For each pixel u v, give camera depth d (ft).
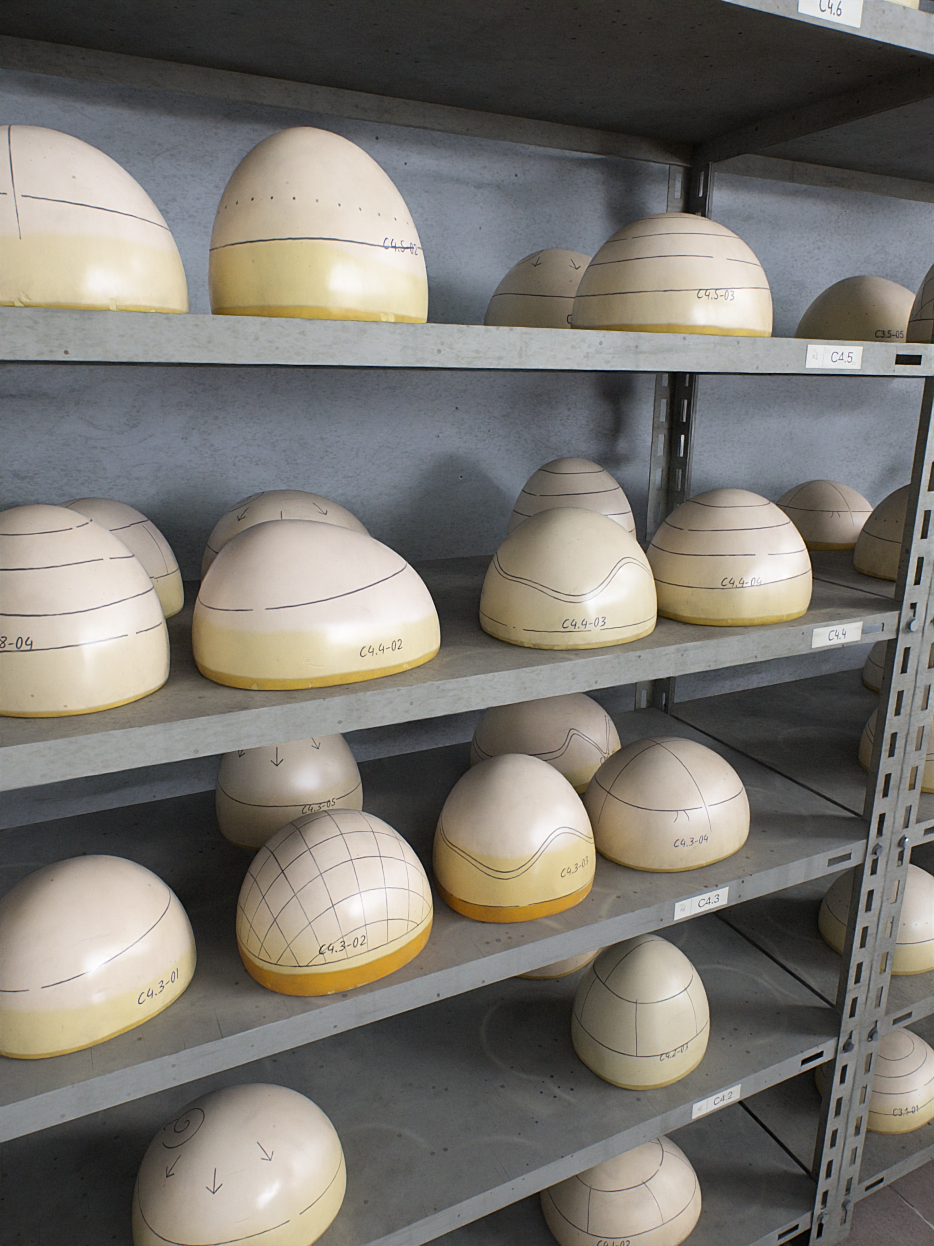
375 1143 3.019
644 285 2.502
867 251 4.963
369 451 3.943
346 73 3.027
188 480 3.627
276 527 2.306
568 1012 3.654
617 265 2.559
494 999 3.725
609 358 2.290
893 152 3.978
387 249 2.078
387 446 3.976
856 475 5.361
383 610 2.297
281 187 1.969
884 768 3.227
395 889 2.505
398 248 2.105
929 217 5.111
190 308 3.471
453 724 4.498
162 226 1.928
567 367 2.242
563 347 2.222
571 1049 3.453
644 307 2.508
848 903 4.031
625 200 4.208
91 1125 3.077
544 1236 3.642
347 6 2.476
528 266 3.220
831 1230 3.868
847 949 3.595
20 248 1.731
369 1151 2.988
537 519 2.664
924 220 5.099
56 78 3.097
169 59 2.913
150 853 3.140
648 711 4.540
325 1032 2.410
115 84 2.880
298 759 3.158
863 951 3.453
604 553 2.587
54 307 1.776
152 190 3.313
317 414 3.798
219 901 2.860
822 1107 3.818
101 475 3.475
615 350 2.293
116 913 2.284
